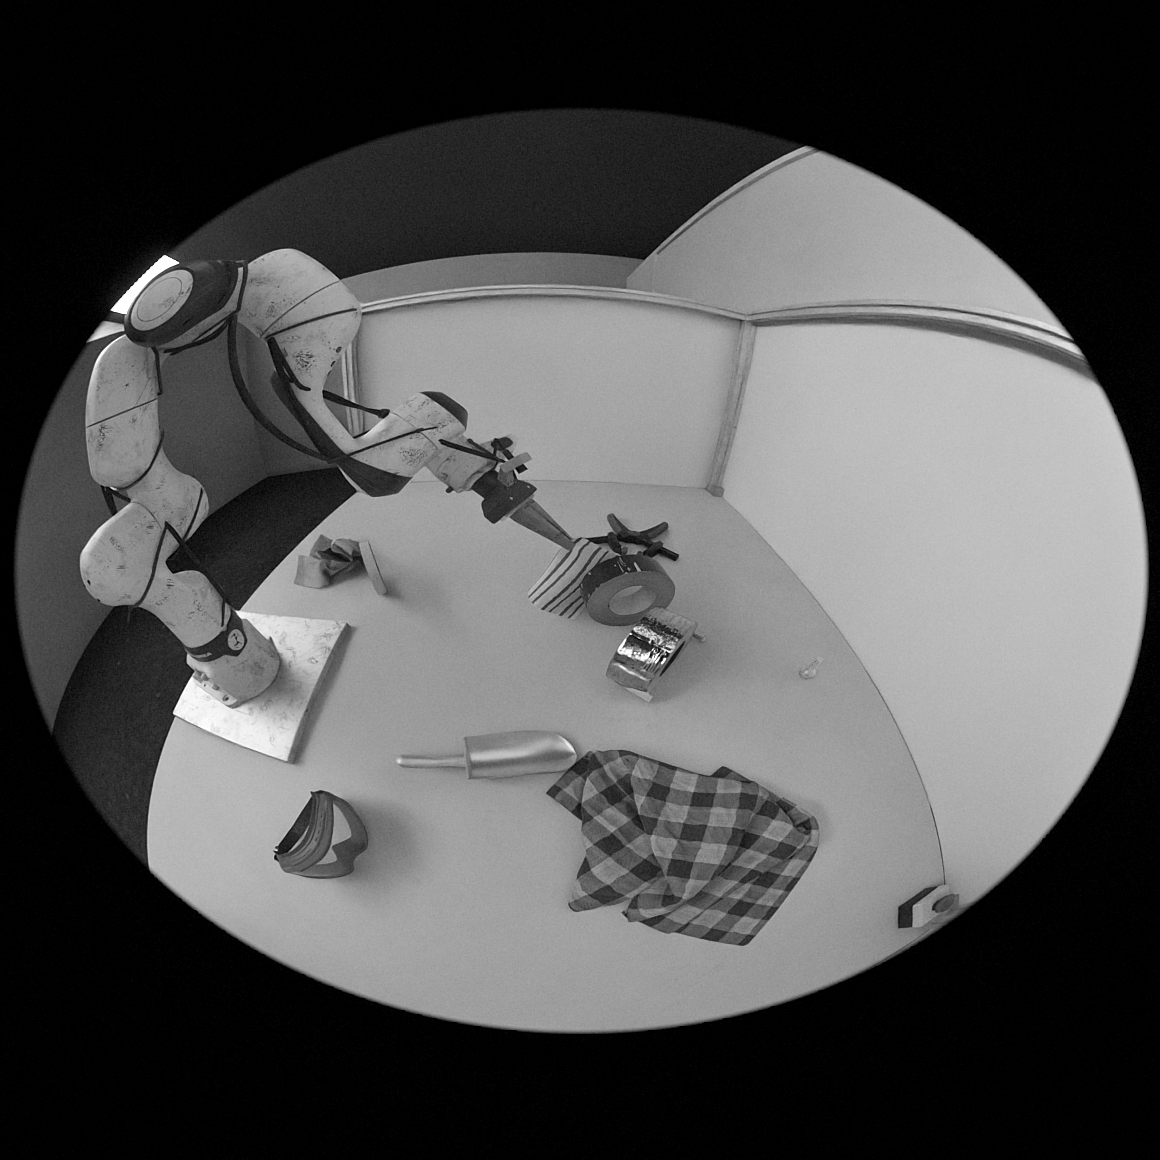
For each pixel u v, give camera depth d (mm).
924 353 277
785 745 401
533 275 2188
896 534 466
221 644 313
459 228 1509
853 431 534
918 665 390
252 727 321
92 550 100
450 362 865
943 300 167
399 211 999
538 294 704
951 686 308
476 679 494
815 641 589
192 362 1318
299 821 228
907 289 226
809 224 297
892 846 195
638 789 332
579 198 1169
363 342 756
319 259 1358
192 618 267
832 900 147
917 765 311
